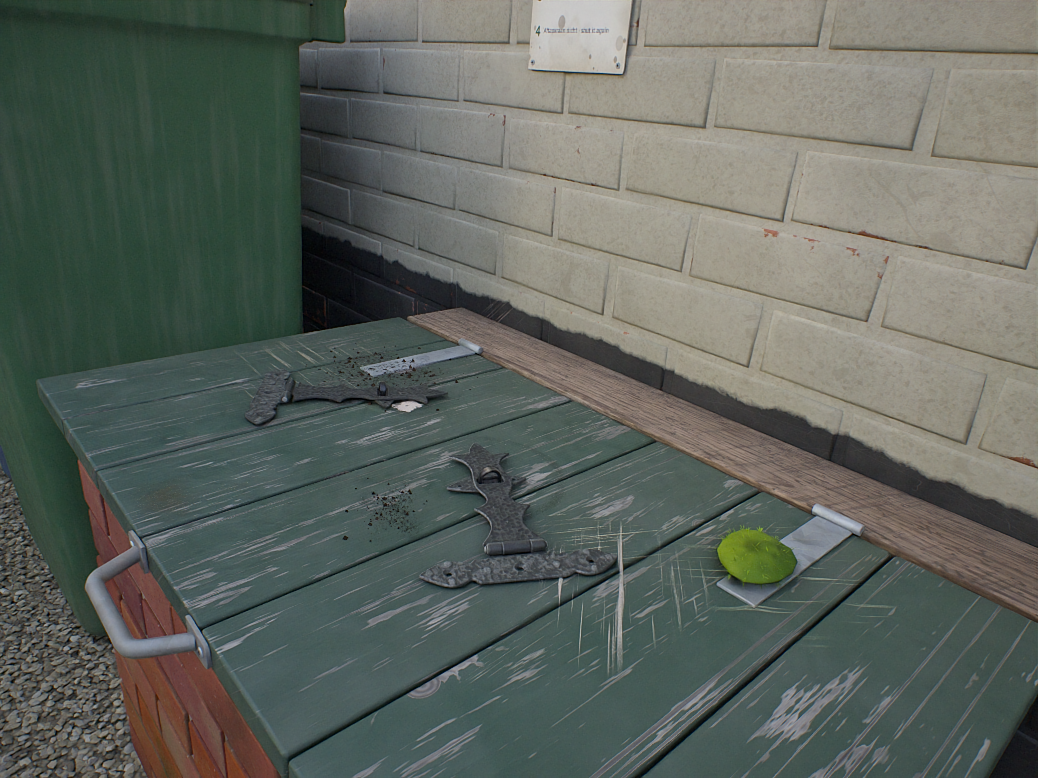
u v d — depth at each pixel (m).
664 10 0.714
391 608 0.453
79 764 0.912
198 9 0.855
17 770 0.906
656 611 0.468
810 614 0.476
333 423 0.687
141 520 0.520
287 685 0.390
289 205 1.039
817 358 0.671
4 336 0.861
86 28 0.798
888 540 0.559
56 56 0.789
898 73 0.571
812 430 0.690
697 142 0.718
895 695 0.415
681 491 0.614
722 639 0.448
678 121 0.728
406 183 1.106
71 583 1.041
